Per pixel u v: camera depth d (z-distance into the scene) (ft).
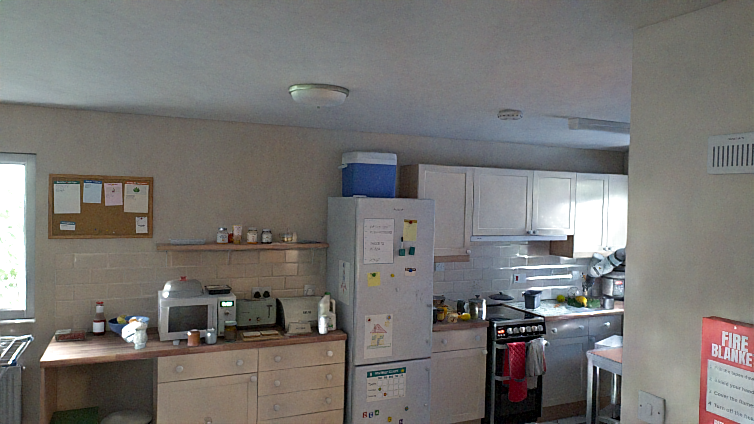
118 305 12.078
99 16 5.433
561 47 6.142
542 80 7.838
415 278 12.693
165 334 11.196
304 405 11.962
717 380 4.501
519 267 16.636
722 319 4.551
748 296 4.431
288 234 13.477
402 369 12.618
